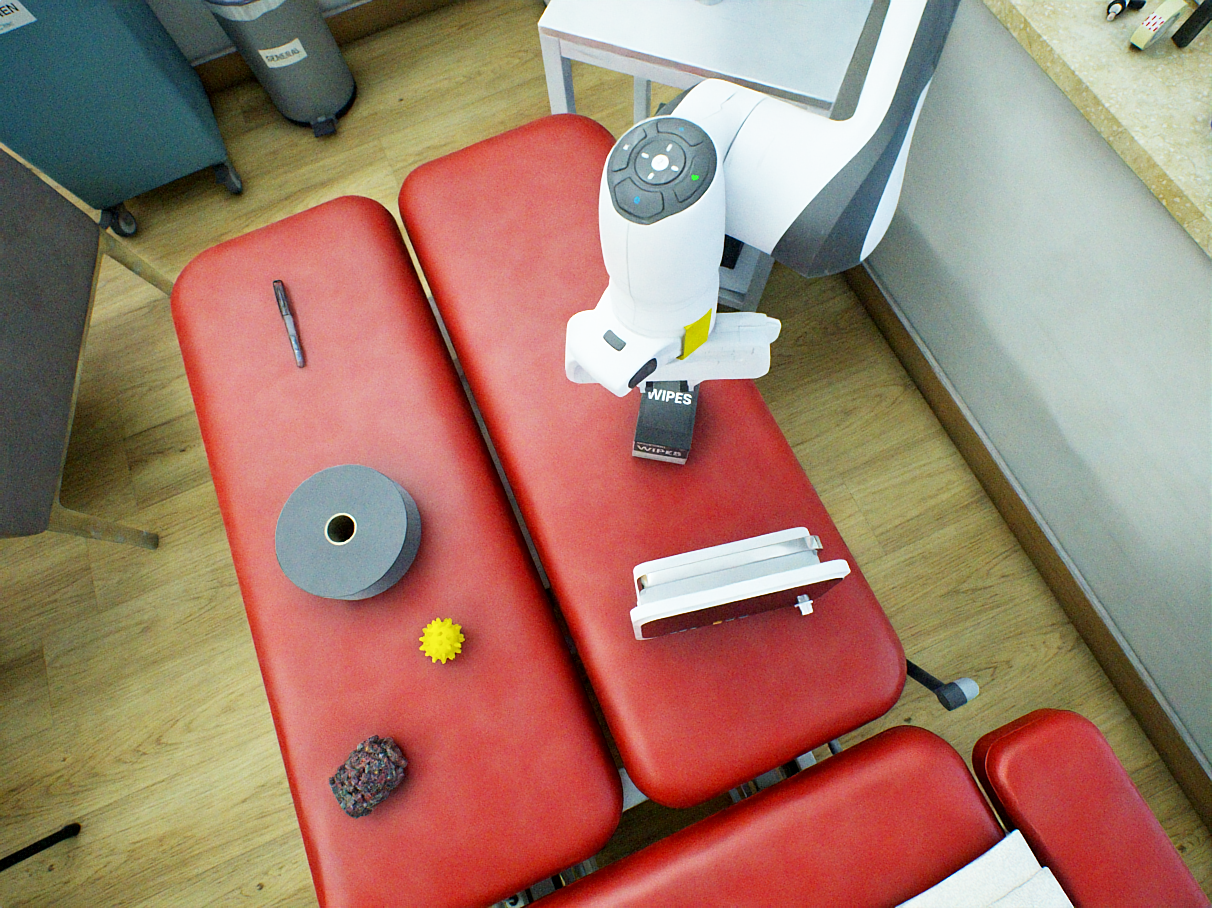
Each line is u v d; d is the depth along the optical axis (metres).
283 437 0.800
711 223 0.391
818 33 0.835
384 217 0.919
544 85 1.783
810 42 0.831
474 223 0.882
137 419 1.540
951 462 1.394
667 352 0.502
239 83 1.848
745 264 1.324
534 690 0.695
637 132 0.385
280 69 1.596
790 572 0.559
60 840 1.234
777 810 0.655
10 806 1.291
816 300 1.532
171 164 1.581
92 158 1.481
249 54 1.564
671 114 0.436
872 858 0.628
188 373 0.856
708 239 0.400
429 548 0.746
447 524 0.755
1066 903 0.596
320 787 0.678
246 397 0.821
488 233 0.875
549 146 0.917
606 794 0.673
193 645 1.368
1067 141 0.885
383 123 1.775
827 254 0.420
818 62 0.821
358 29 1.850
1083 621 1.245
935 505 1.368
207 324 0.859
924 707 1.250
